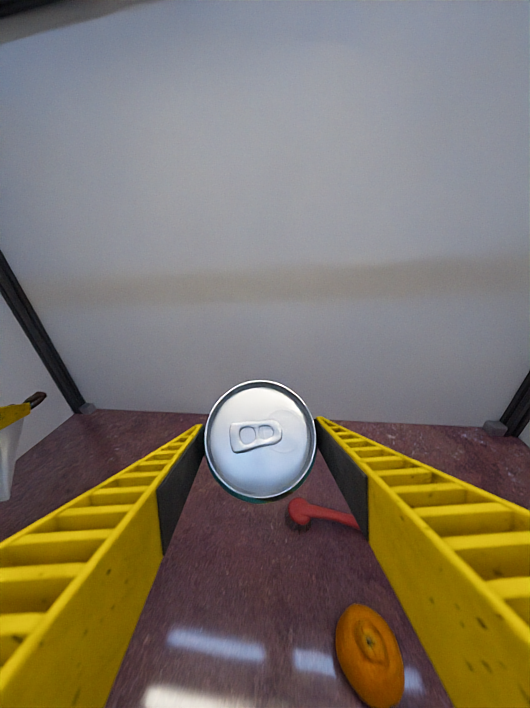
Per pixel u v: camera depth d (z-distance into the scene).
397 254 0.403
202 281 0.475
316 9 0.286
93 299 0.532
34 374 0.595
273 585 0.324
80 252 0.481
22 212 0.457
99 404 0.710
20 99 0.370
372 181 0.359
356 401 0.570
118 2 0.305
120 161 0.392
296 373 0.554
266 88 0.325
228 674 0.260
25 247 0.492
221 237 0.429
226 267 0.455
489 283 0.405
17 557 0.051
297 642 0.277
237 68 0.320
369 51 0.296
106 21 0.315
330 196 0.376
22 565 0.052
